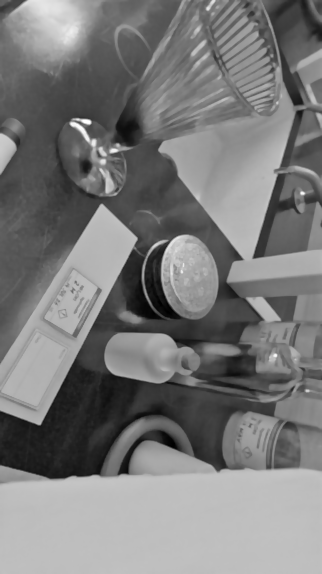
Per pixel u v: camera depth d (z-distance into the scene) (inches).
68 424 9.78
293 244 23.03
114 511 2.19
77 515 2.15
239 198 25.18
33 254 9.40
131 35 12.97
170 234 13.74
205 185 29.94
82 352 10.30
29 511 2.22
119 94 12.27
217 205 26.76
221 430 15.26
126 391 11.44
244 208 23.93
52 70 10.30
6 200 8.97
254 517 2.06
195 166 29.36
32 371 9.04
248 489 2.42
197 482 2.56
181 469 9.79
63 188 10.27
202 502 2.26
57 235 9.99
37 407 9.06
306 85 27.15
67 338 9.94
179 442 12.37
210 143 31.33
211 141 31.48
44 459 9.18
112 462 10.03
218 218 25.47
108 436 10.76
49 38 10.31
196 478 2.63
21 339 8.94
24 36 9.71
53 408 9.48
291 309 21.94
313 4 30.80
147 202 12.90
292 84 25.99
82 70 11.13
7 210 8.97
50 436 9.35
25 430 8.86
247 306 17.83
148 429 11.32
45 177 9.85
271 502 2.23
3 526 2.06
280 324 15.80
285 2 25.54
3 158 8.46
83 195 10.78
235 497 2.31
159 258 11.73
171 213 13.89
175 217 14.06
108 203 11.50
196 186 29.19
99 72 11.66
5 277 8.79
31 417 8.98
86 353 10.41
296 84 25.91
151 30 13.86
